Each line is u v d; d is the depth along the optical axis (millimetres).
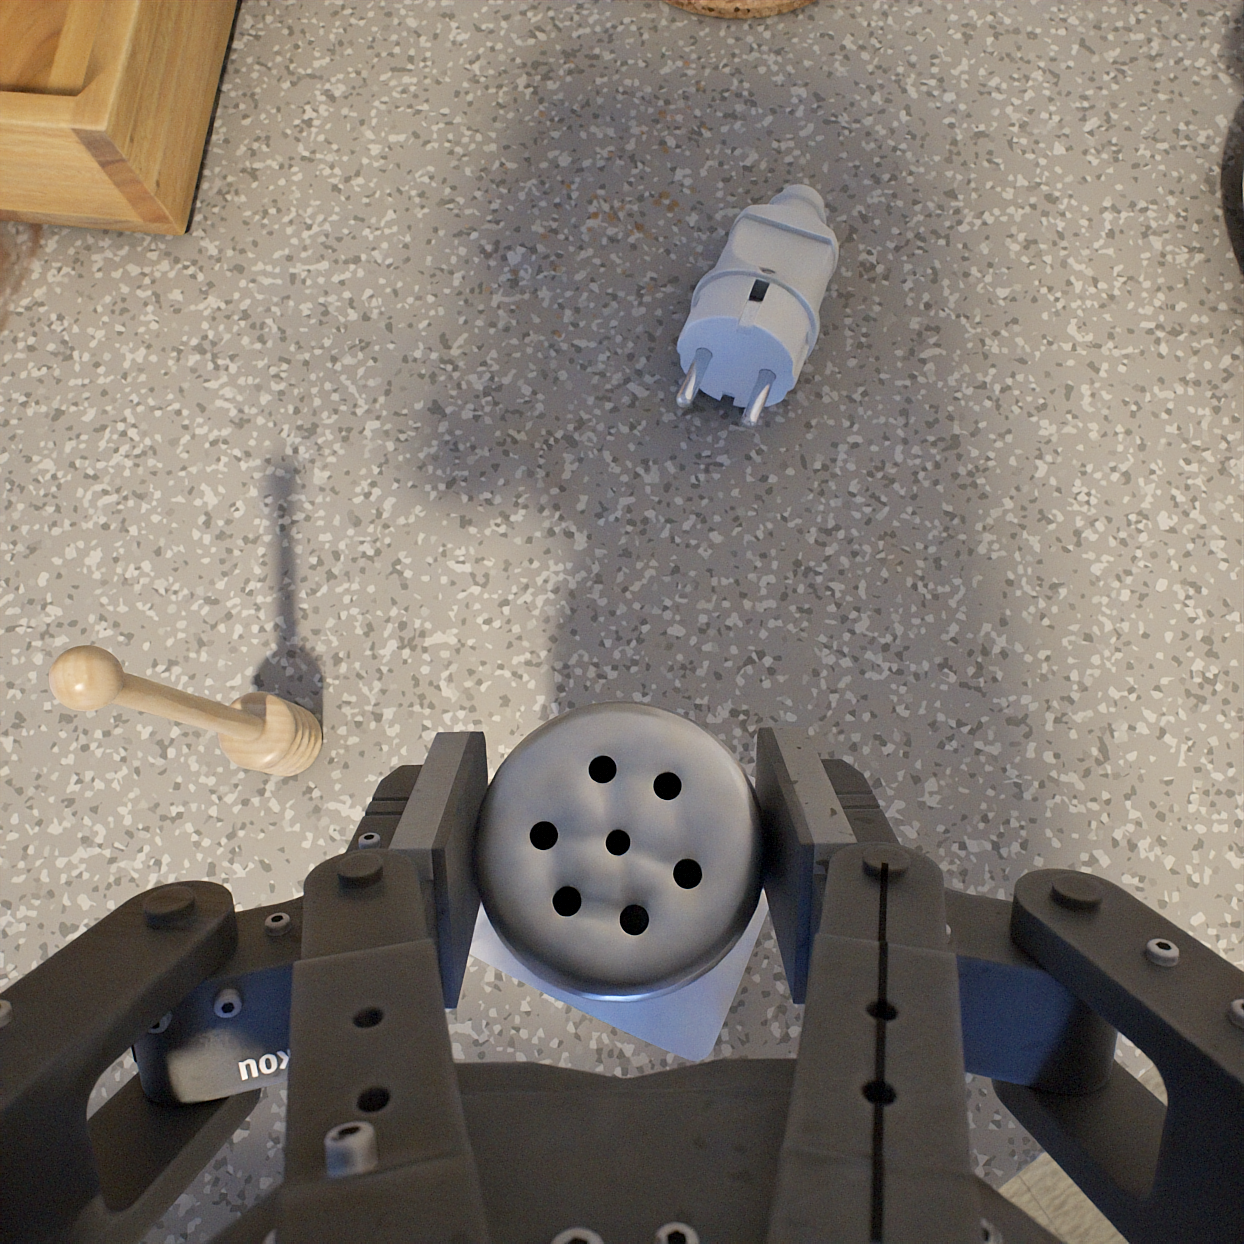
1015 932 104
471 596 297
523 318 316
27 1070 82
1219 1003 88
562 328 315
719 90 332
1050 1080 103
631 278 318
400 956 87
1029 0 336
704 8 335
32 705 294
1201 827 276
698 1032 157
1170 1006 87
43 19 333
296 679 293
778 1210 60
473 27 341
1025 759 282
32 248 326
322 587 299
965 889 275
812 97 331
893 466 302
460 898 127
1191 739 282
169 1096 103
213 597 299
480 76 336
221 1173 265
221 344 317
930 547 296
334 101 336
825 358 310
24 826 286
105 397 315
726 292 276
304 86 338
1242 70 328
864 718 286
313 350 316
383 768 287
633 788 136
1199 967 92
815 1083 73
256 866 282
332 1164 65
